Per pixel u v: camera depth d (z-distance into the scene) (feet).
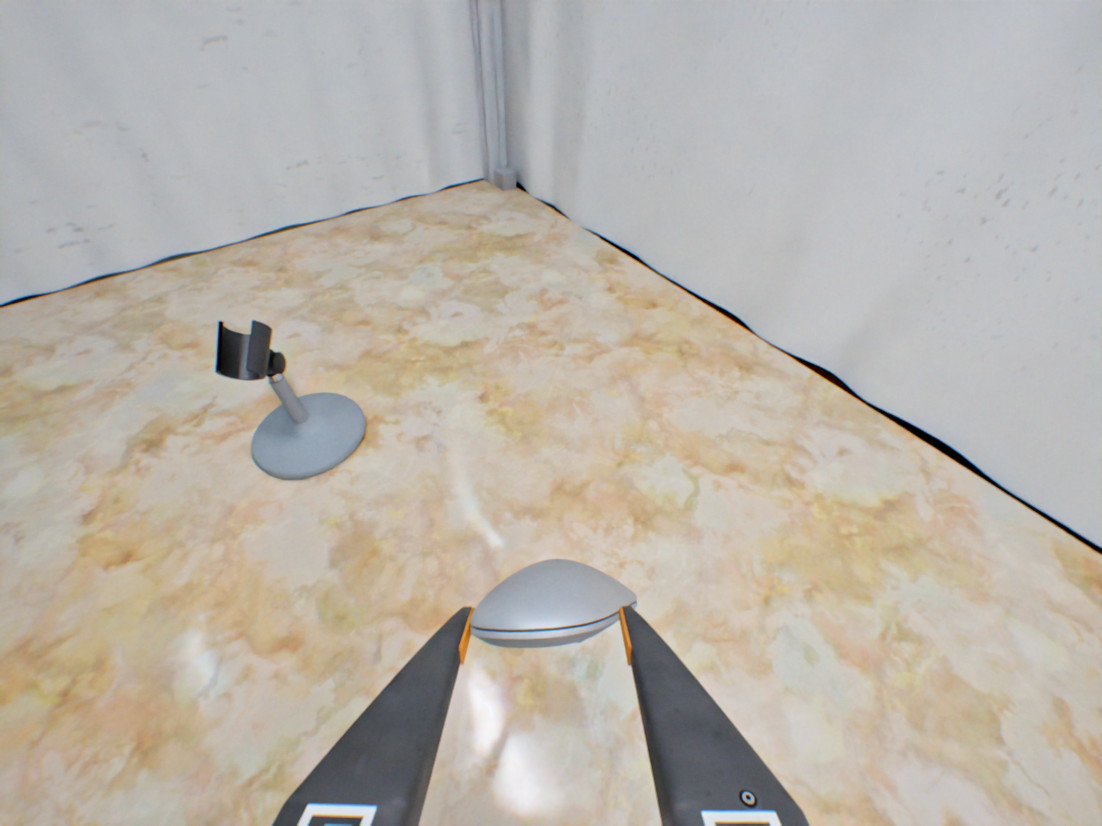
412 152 2.864
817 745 1.050
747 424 1.728
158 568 1.299
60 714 1.053
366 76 2.461
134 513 1.415
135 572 1.289
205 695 1.090
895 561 1.364
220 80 2.141
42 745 1.011
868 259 1.609
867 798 0.985
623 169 2.360
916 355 1.606
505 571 1.320
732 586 1.304
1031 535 1.431
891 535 1.423
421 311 2.169
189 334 2.018
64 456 1.555
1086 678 1.152
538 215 2.894
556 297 2.274
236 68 2.144
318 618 1.219
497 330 2.083
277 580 1.285
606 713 1.087
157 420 1.675
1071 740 1.060
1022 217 1.230
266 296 2.228
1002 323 1.383
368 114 2.575
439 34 2.559
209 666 1.133
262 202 2.565
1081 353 1.273
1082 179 1.113
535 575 0.595
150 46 1.916
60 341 1.969
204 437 1.627
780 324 1.981
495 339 2.039
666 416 1.746
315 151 2.537
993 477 1.574
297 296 2.233
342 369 1.884
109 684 1.098
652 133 2.122
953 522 1.458
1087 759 1.034
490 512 1.449
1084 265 1.189
